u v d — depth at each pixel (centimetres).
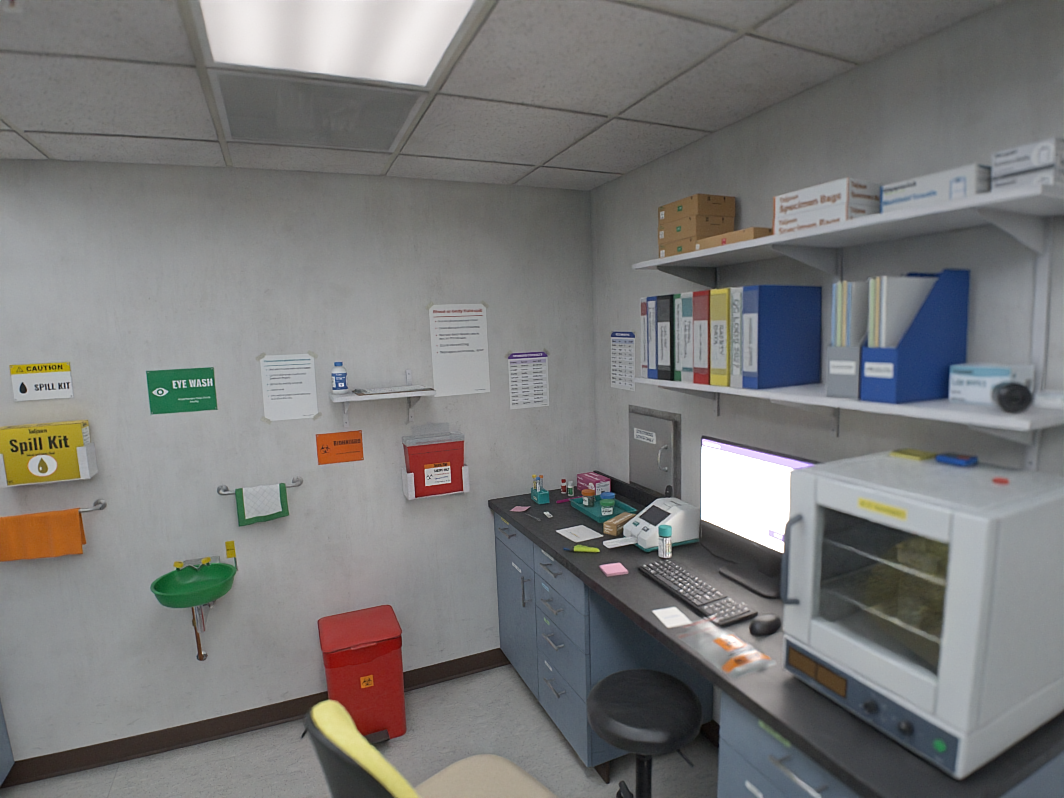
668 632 154.9
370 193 250.6
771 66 153.1
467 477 268.1
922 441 147.6
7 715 211.8
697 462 233.6
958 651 95.1
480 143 212.3
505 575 279.2
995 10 121.6
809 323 170.0
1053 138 107.2
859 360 133.4
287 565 251.3
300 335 244.7
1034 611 99.7
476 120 188.6
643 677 182.8
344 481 258.1
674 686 177.4
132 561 226.2
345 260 249.2
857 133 156.8
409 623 276.9
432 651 283.2
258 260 235.1
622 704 169.6
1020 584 96.3
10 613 209.9
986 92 125.7
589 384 304.8
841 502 115.4
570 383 300.2
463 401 277.4
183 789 214.8
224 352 233.2
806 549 124.4
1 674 210.1
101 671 224.6
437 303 267.6
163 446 227.2
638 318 264.0
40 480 202.4
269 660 251.7
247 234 232.4
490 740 242.2
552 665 234.4
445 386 272.8
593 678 207.7
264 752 236.2
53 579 215.1
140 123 174.3
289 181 236.8
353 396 231.2
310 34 129.2
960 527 93.8
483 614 292.6
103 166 209.4
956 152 133.3
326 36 130.5
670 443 245.2
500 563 284.7
